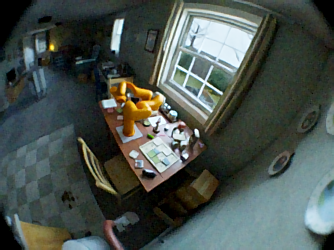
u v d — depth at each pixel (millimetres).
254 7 393
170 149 1012
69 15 1190
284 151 423
